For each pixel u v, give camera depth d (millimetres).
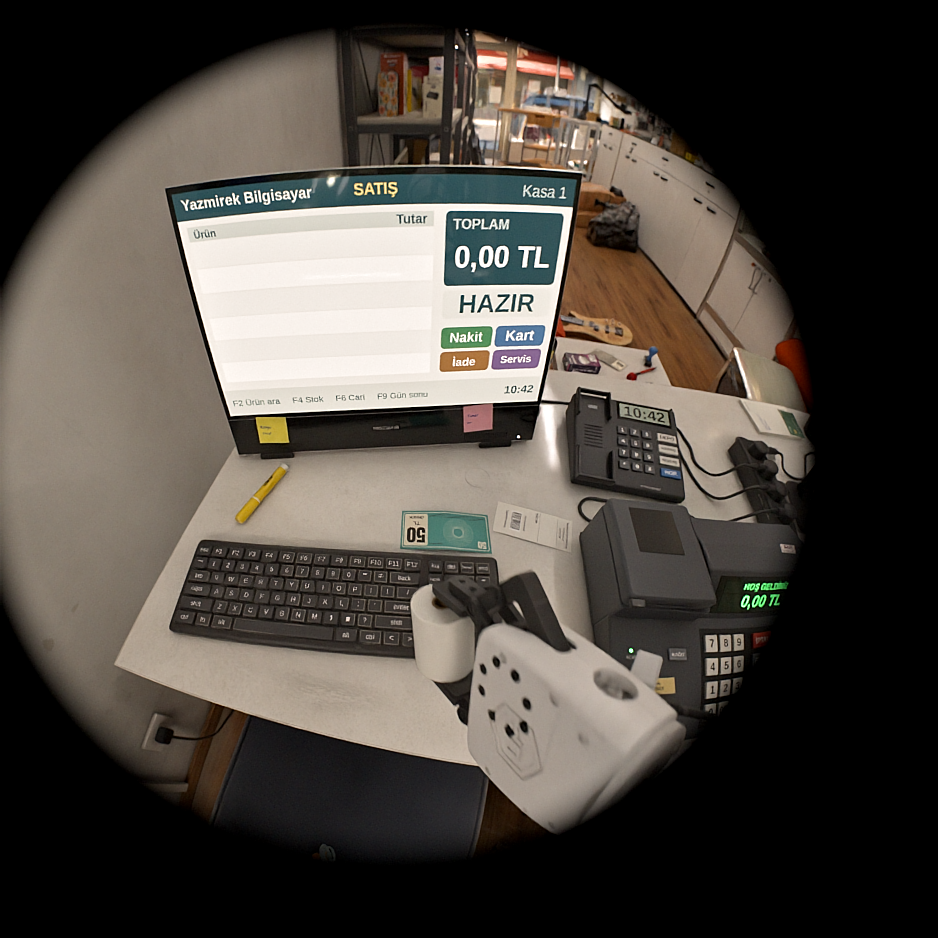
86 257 461
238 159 755
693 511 571
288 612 462
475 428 640
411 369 574
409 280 498
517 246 477
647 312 2515
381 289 503
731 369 1106
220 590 479
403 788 539
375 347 551
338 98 1212
